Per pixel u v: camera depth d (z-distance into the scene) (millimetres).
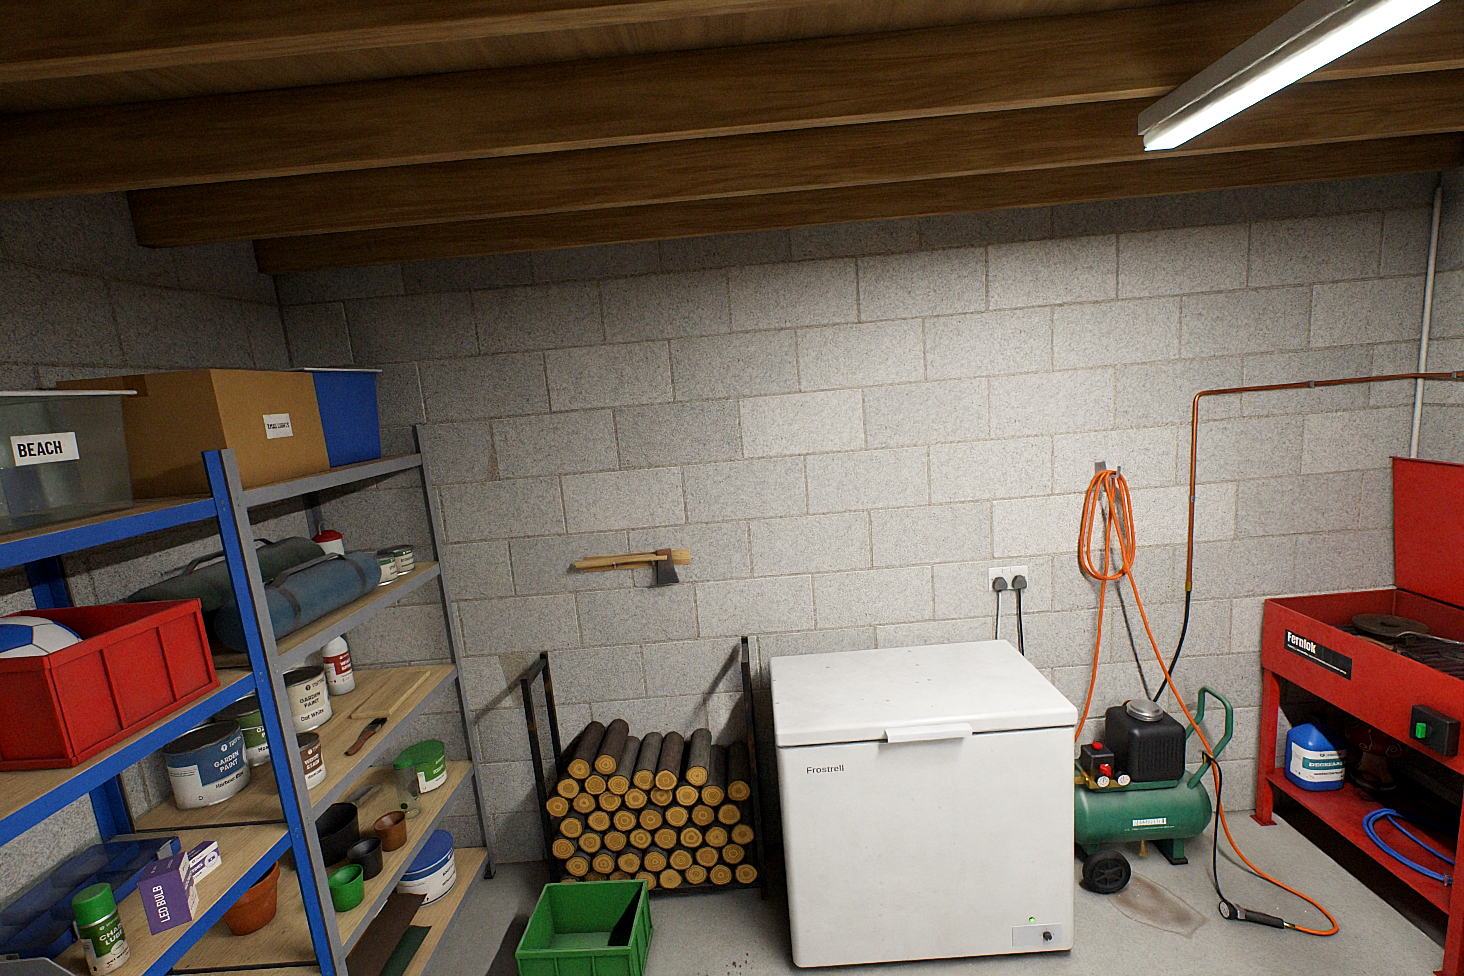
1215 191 2192
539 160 1705
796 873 1957
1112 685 2498
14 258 1446
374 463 1994
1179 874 2301
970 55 1259
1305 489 2364
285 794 1520
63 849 1448
